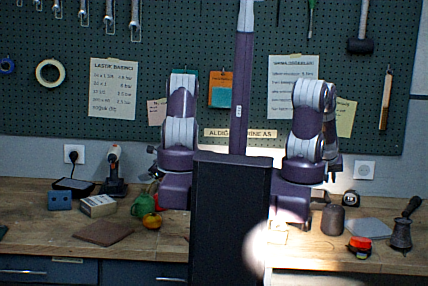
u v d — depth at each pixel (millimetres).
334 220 3178
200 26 3381
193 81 2588
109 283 3100
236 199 2333
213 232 2375
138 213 3281
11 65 3388
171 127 2509
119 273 3086
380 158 3578
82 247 3016
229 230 2366
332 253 3074
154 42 3405
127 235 3118
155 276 3087
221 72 3400
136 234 3139
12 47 3422
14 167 3618
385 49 3400
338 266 3025
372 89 3455
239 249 2380
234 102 2355
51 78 3462
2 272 3091
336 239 3191
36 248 3020
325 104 2448
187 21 3375
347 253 3081
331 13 3356
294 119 2468
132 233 3145
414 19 3359
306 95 2420
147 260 3067
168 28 3386
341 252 3086
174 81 2586
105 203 3273
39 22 3387
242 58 2308
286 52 3410
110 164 3471
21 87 3476
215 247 2389
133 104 3491
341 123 3504
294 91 2429
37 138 3573
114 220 3248
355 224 3305
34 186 3533
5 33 3404
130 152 3587
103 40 3406
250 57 2315
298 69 3432
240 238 2369
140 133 3533
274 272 3762
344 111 3487
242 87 2335
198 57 3423
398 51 3402
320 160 2493
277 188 2460
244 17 2275
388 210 3488
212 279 2422
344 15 3358
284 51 3409
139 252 3019
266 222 2359
